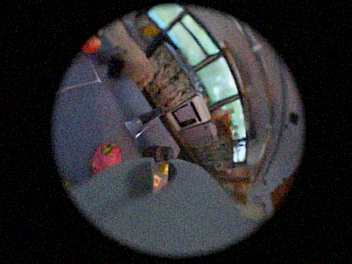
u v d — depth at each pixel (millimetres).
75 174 62
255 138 1241
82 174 76
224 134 1356
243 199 1992
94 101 135
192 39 819
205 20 434
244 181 1761
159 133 335
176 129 1622
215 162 1786
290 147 341
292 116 270
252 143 1248
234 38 443
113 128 178
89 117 121
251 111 1065
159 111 231
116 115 193
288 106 305
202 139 1480
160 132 342
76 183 56
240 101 1182
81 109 102
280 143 543
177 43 946
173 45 773
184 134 1614
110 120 174
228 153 1414
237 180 1974
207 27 542
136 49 226
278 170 547
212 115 1268
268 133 785
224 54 788
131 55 223
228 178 2094
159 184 246
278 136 573
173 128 1633
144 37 647
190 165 55
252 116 1096
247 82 816
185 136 1633
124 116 217
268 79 432
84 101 109
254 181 1587
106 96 169
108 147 95
